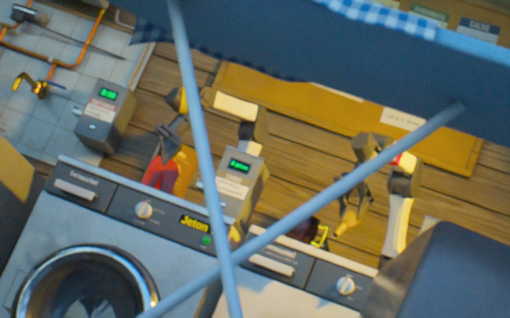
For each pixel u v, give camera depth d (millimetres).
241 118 4325
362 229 4398
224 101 4258
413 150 4482
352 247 4388
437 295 2297
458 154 4457
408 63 2099
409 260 2457
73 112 4589
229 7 2190
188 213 3846
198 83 4702
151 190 3891
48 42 4834
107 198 3896
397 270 2570
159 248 3814
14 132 4694
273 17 2151
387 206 4423
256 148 4332
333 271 3720
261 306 3705
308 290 3705
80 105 4708
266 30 2220
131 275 3741
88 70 4765
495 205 4377
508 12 4654
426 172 4456
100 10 4834
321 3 1998
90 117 4535
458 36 1979
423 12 4700
